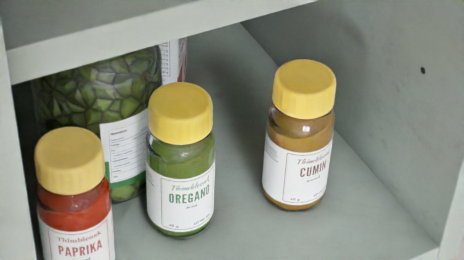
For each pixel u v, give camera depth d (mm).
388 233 648
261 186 676
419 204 648
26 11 416
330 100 604
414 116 622
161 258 624
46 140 551
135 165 637
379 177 686
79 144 550
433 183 625
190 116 573
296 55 745
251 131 719
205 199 619
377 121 665
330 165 695
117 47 421
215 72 769
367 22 640
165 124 573
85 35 409
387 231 649
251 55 787
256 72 771
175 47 679
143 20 419
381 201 670
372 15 632
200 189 609
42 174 542
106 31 413
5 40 400
